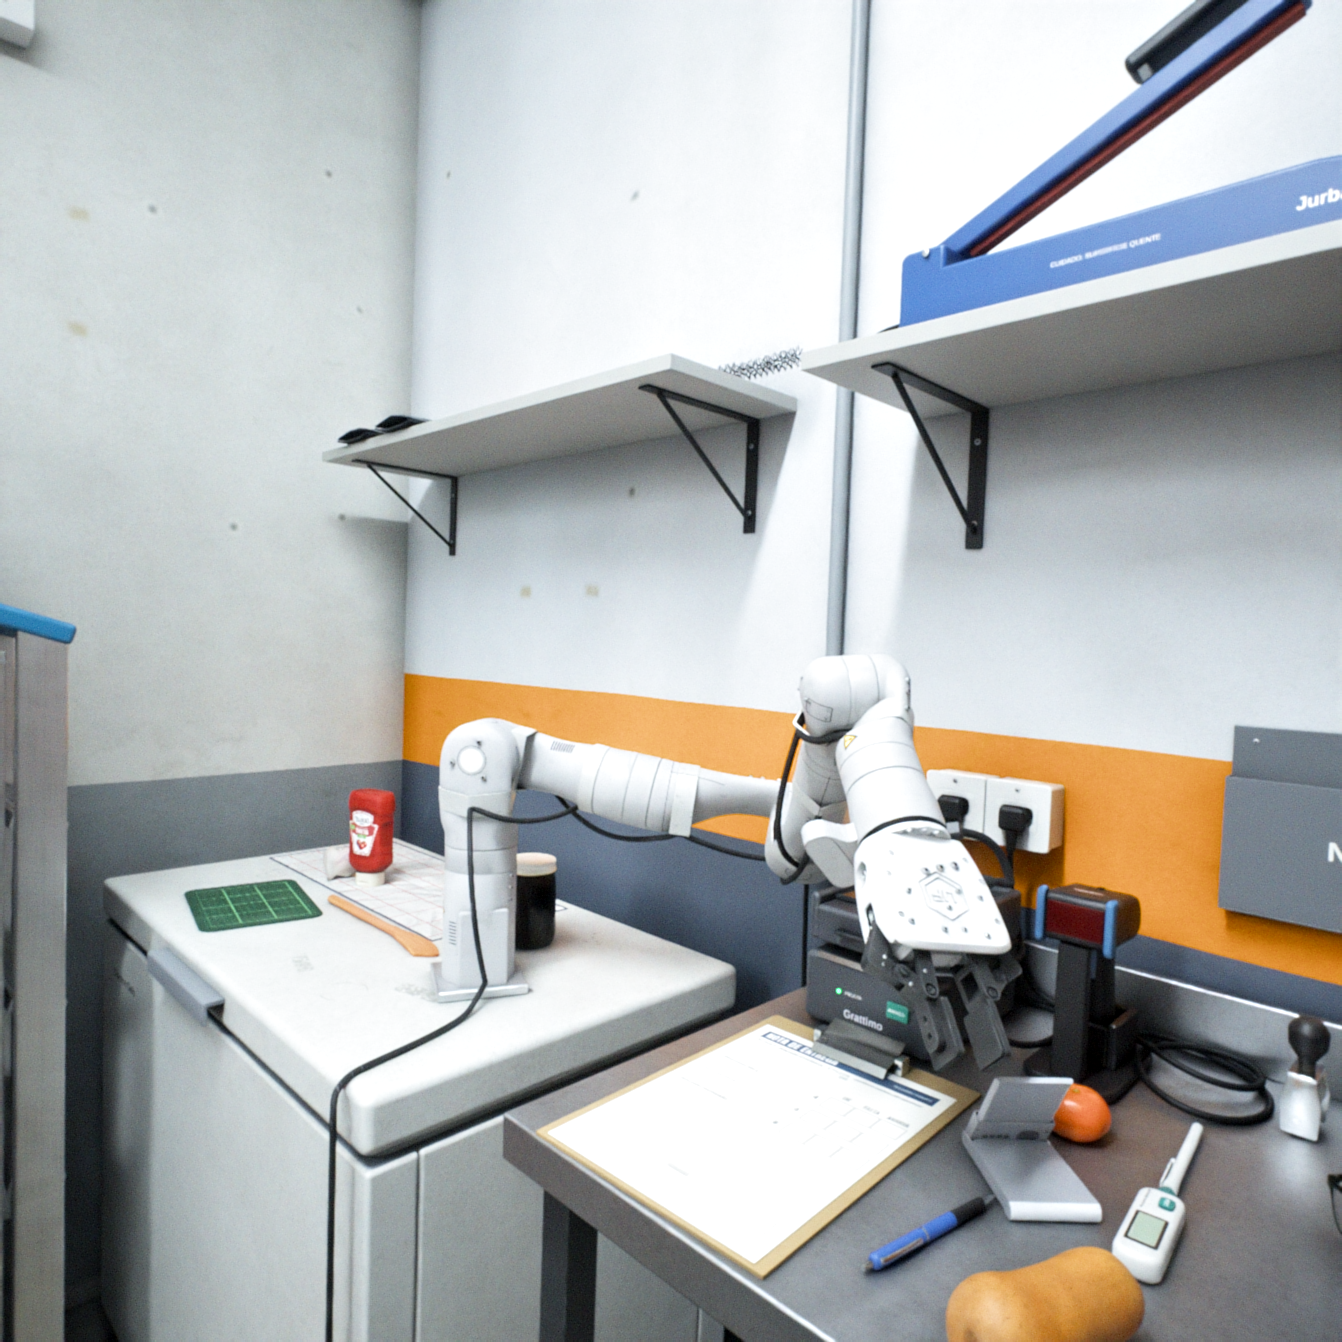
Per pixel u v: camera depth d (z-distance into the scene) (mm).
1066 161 810
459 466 1799
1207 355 859
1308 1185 686
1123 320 778
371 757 2038
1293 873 839
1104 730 984
